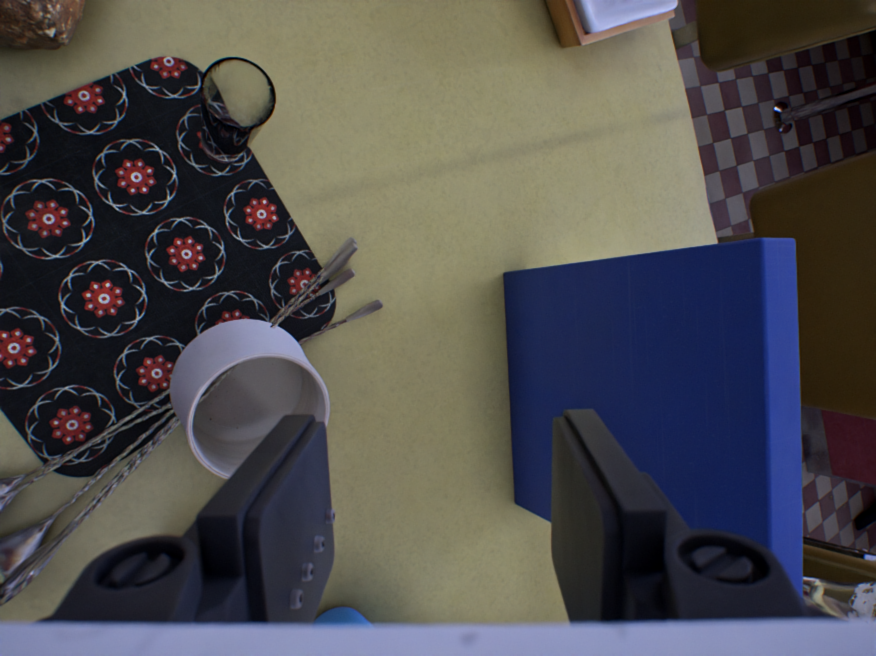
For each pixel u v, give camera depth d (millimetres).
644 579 66
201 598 64
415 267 444
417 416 446
